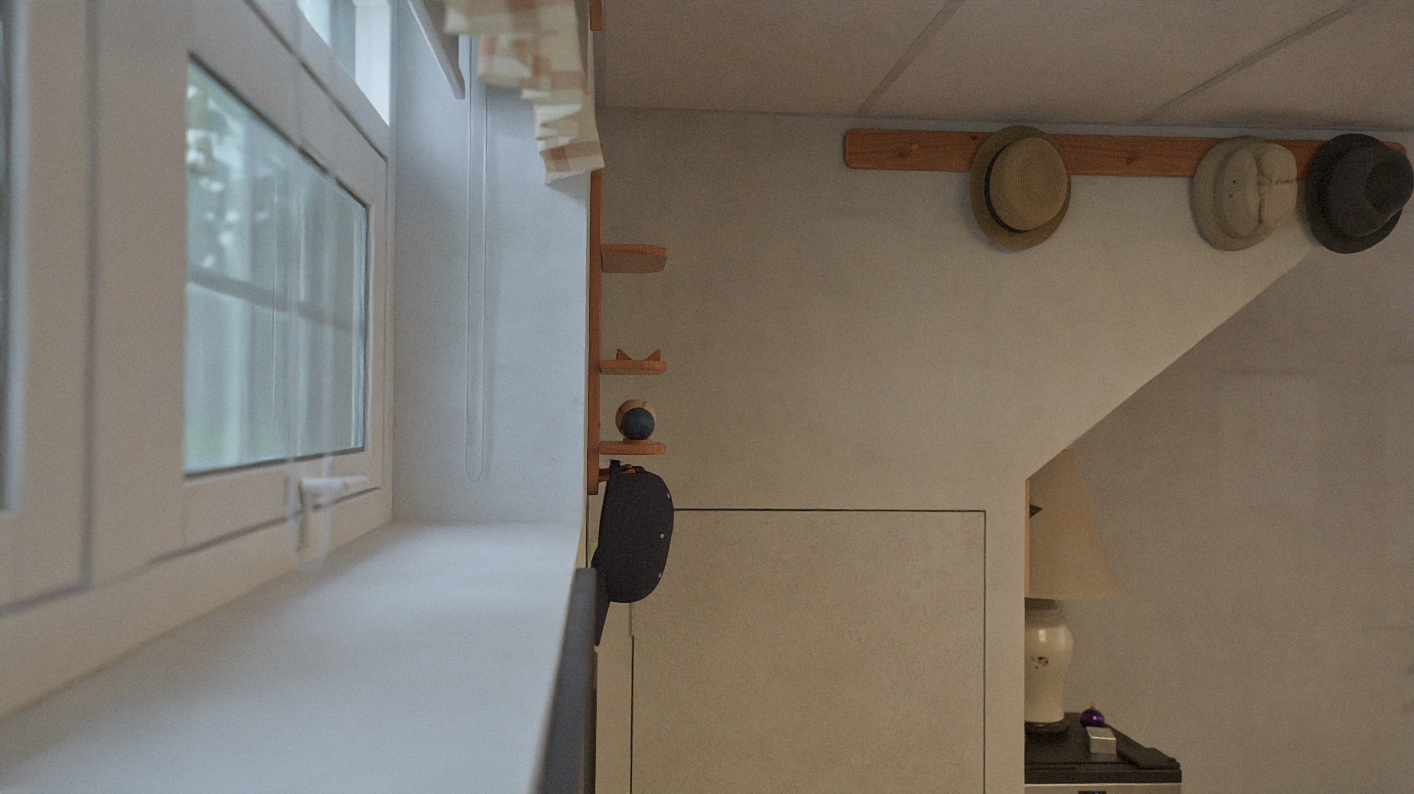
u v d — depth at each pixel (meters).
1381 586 3.559
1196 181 2.501
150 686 0.586
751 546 2.440
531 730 0.509
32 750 0.478
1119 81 2.200
